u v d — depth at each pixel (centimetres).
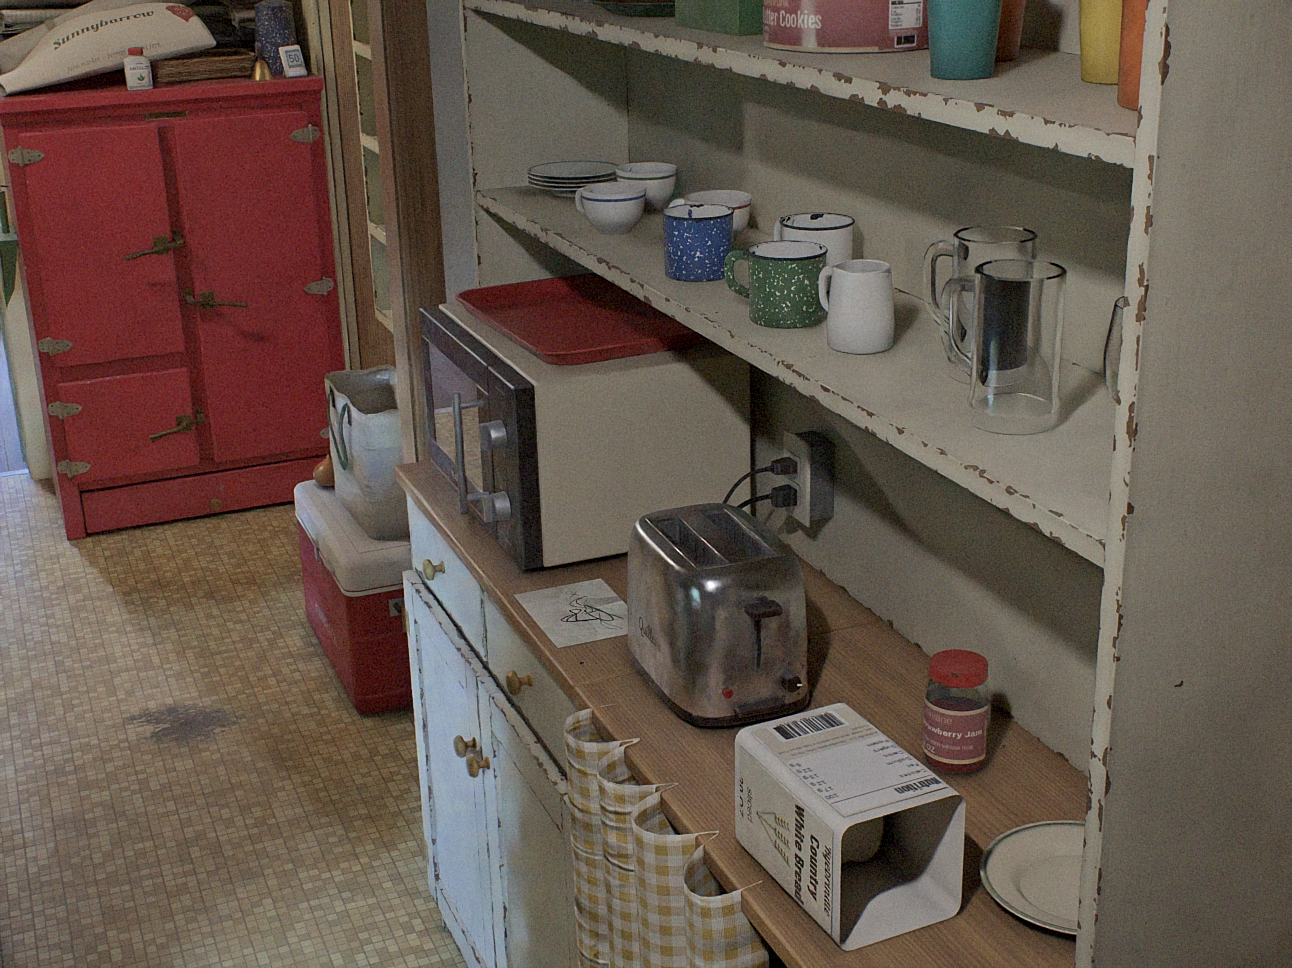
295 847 334.6
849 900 159.2
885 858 165.6
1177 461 123.0
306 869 327.2
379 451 375.3
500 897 253.7
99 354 474.2
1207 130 114.7
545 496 228.3
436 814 291.8
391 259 321.0
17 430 586.9
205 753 370.8
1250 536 128.1
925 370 168.5
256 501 507.4
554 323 249.9
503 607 226.1
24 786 359.5
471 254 319.7
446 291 320.1
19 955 303.8
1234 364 122.2
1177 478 123.5
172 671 408.9
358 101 394.0
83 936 308.7
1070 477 139.2
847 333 173.6
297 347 495.4
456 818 277.4
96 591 455.1
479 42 258.2
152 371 482.9
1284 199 119.1
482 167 264.6
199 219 473.1
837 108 206.9
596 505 231.7
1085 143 120.8
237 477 502.8
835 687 199.9
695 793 178.2
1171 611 127.4
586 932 200.4
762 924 157.7
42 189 454.8
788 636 189.1
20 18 479.6
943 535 199.3
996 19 144.9
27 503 519.3
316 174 484.2
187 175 468.1
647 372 228.3
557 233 233.6
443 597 264.9
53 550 483.1
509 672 224.1
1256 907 141.9
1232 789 136.2
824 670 204.1
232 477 502.2
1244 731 134.6
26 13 479.5
